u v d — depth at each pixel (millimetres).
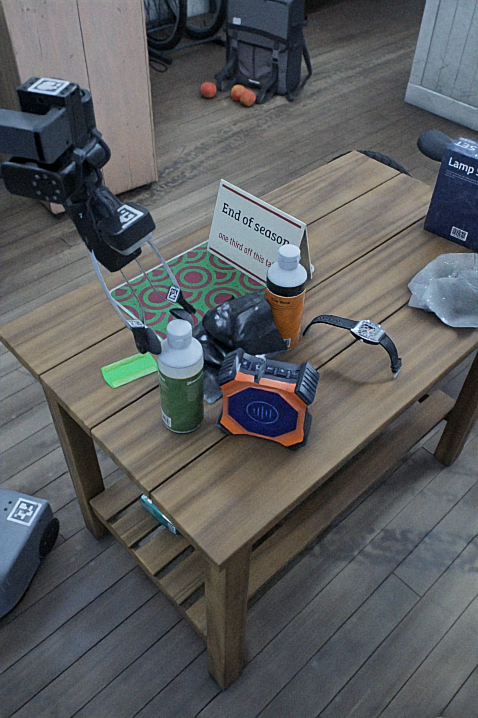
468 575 1560
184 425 935
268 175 2883
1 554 1400
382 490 1725
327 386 1028
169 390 882
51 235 2517
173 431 951
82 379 1025
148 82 2445
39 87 604
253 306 1010
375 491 1723
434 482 1747
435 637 1453
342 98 3481
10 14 2000
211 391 1009
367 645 1437
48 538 1545
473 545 1617
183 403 898
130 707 1336
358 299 1182
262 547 1384
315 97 3482
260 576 1338
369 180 1486
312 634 1451
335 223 1357
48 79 618
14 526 1449
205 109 3344
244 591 1049
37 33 2085
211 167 2922
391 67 3804
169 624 1459
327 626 1465
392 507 1689
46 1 2043
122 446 934
